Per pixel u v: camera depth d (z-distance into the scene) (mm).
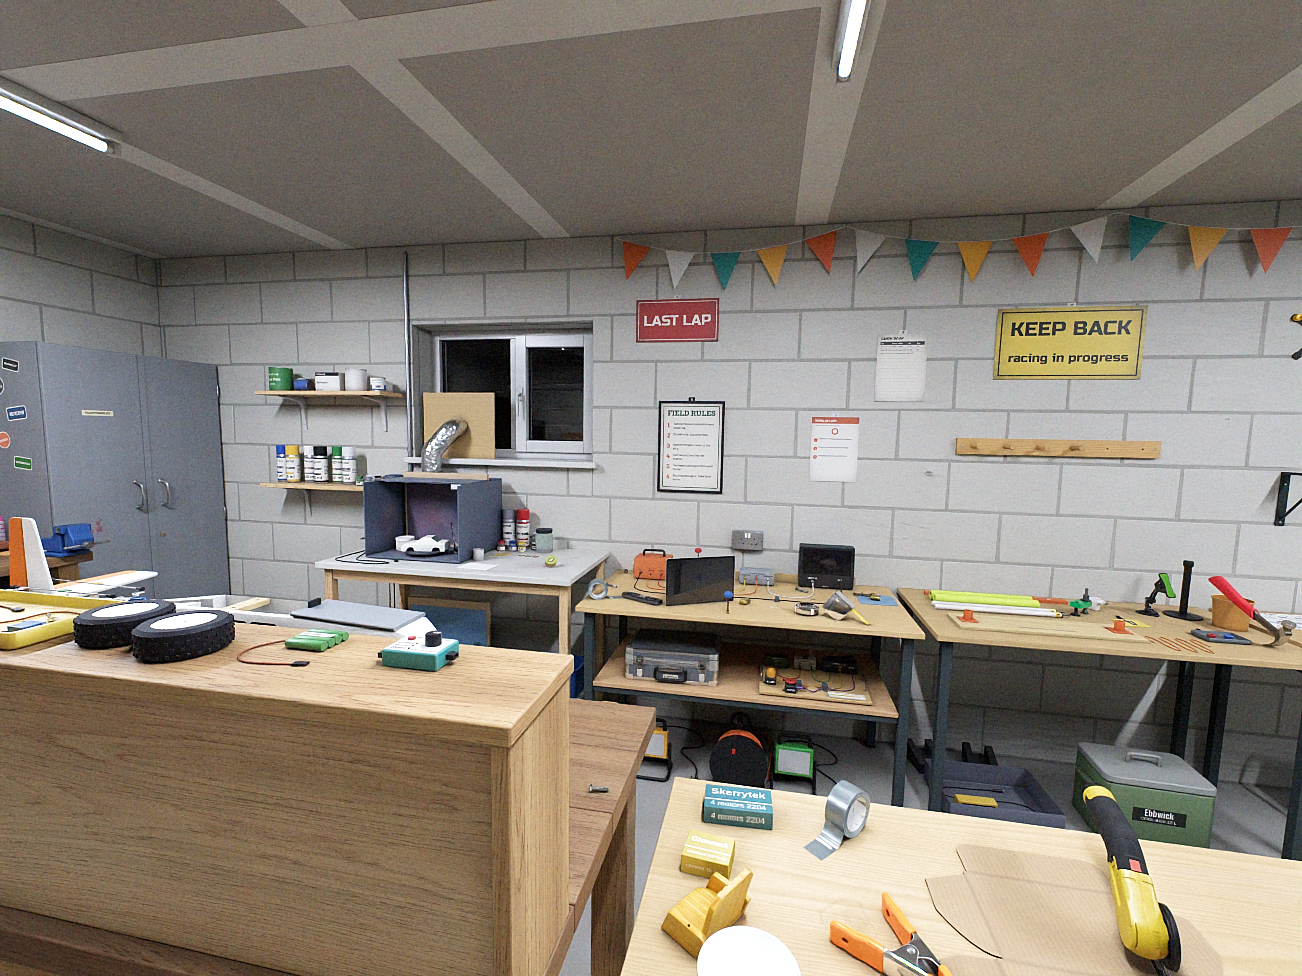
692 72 1491
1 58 1484
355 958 543
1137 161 1918
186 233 2797
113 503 2724
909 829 988
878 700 2169
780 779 2384
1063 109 1627
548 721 552
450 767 501
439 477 2815
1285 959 751
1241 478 2311
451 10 1285
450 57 1448
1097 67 1442
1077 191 2155
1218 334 2280
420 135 1832
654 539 2821
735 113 1676
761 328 2624
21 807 612
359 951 541
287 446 3037
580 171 2063
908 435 2543
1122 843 790
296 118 1745
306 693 515
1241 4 1228
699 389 2706
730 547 2751
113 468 2719
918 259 2424
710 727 2800
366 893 533
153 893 586
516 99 1625
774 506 2690
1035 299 2394
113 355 2701
